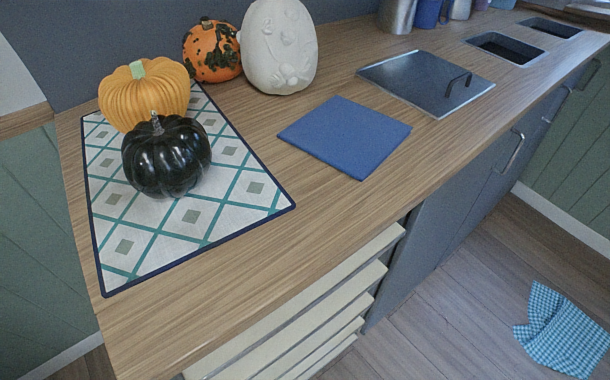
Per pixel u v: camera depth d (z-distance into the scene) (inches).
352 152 17.24
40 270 28.72
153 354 10.06
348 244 13.53
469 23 36.46
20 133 20.99
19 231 25.10
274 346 21.55
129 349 10.11
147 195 13.84
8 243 24.99
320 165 17.00
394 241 21.17
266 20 17.45
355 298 24.21
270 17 17.47
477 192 32.57
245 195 15.30
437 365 40.77
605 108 42.99
